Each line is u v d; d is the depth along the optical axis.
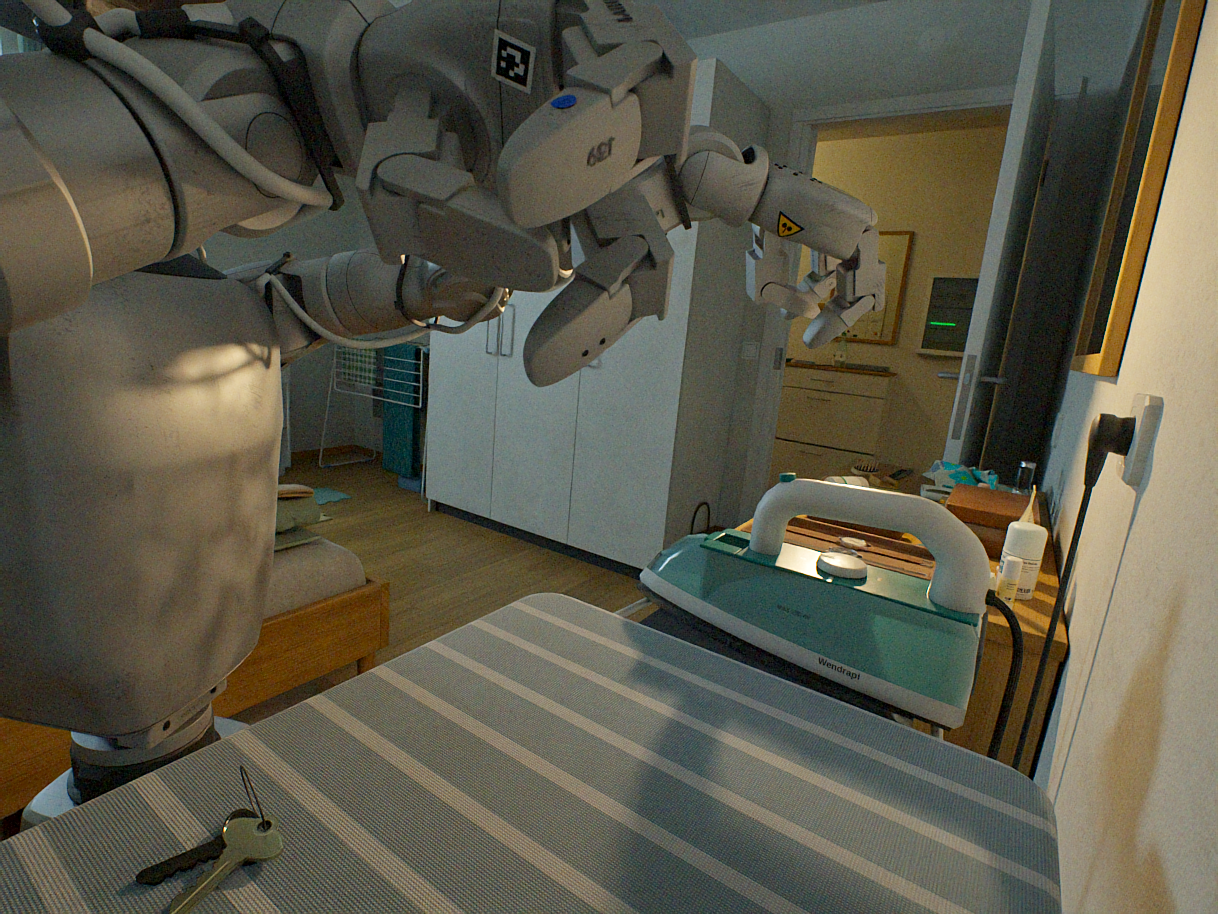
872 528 1.023
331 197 0.230
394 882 0.254
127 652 0.358
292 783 0.302
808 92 2.605
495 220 0.162
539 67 0.180
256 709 1.565
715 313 2.624
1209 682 0.301
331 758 0.322
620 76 0.142
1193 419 0.426
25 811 0.407
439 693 0.385
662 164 0.411
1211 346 0.420
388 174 0.172
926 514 0.435
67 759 1.101
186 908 0.232
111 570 0.339
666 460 2.562
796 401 4.229
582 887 0.259
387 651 2.042
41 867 0.246
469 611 2.366
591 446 2.772
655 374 2.541
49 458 0.306
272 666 1.406
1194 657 0.328
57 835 0.261
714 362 2.708
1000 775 0.350
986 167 3.670
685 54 0.149
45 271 0.150
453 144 0.187
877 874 0.277
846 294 0.449
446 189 0.167
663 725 0.372
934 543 0.433
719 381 2.791
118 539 0.339
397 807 0.293
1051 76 1.852
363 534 3.068
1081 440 1.038
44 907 0.230
